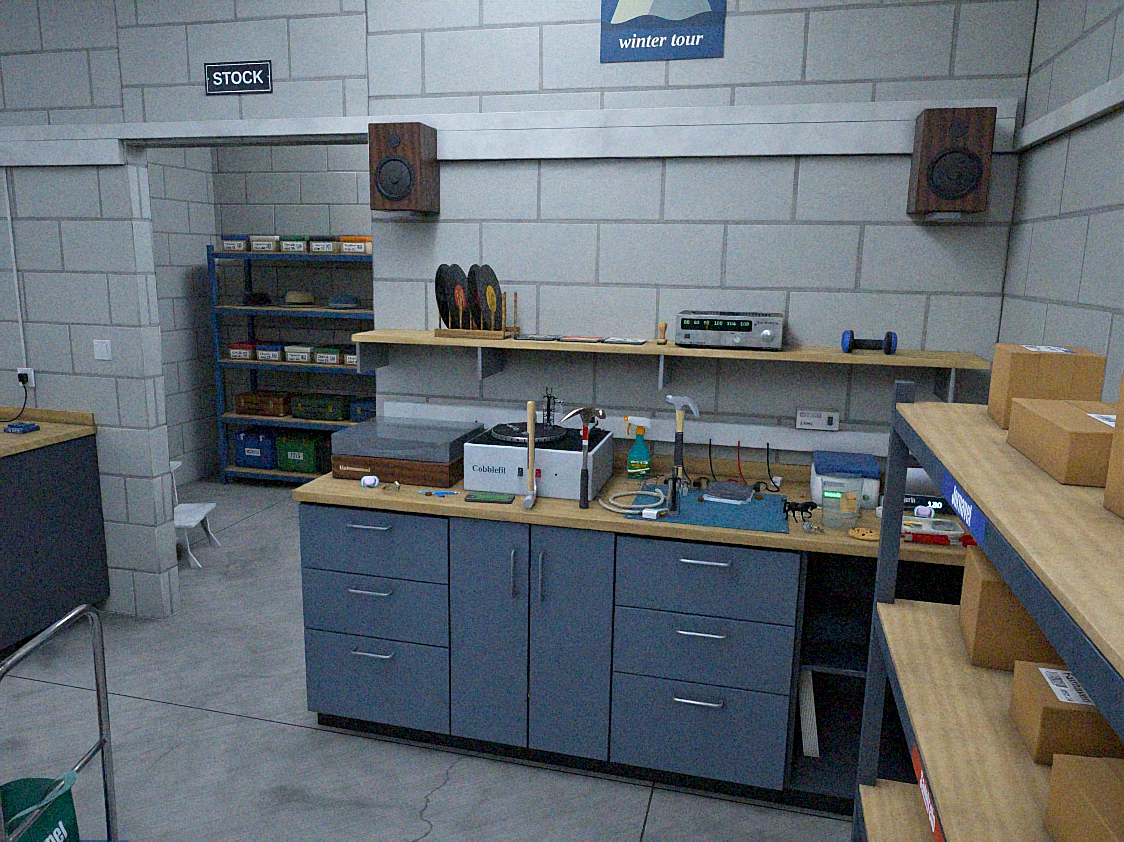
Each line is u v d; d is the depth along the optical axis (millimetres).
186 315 5917
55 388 3705
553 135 2914
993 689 1358
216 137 3280
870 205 2725
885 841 1604
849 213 2746
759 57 2729
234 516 5297
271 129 3180
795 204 2784
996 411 1420
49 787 1909
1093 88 2014
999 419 1390
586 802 2566
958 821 1034
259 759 2757
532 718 2663
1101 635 609
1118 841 857
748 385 2930
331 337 6089
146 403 3597
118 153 3370
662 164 2870
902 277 2740
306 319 6116
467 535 2603
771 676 2435
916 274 2728
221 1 3171
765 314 2756
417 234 3142
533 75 2924
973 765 1150
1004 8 2531
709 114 2771
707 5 2735
